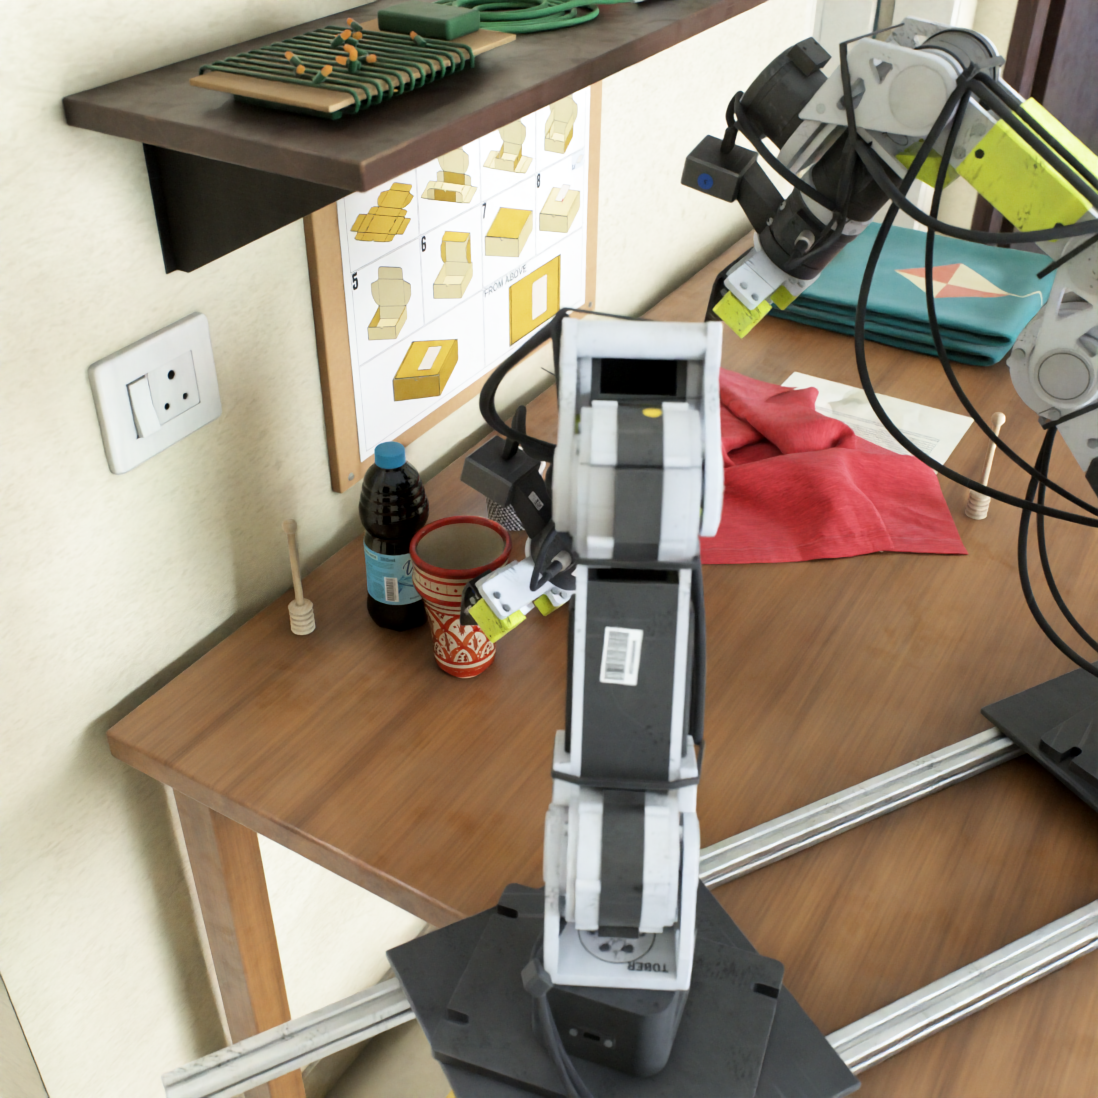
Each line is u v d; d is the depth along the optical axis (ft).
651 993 2.216
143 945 3.729
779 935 2.685
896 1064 2.439
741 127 2.793
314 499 3.775
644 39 3.016
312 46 2.681
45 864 3.260
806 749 3.143
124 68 2.706
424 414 4.079
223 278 3.158
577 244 4.613
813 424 4.172
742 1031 2.366
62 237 2.703
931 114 2.530
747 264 2.899
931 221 2.494
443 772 3.078
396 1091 5.060
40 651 3.017
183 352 3.081
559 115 4.226
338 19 3.148
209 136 2.422
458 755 3.126
